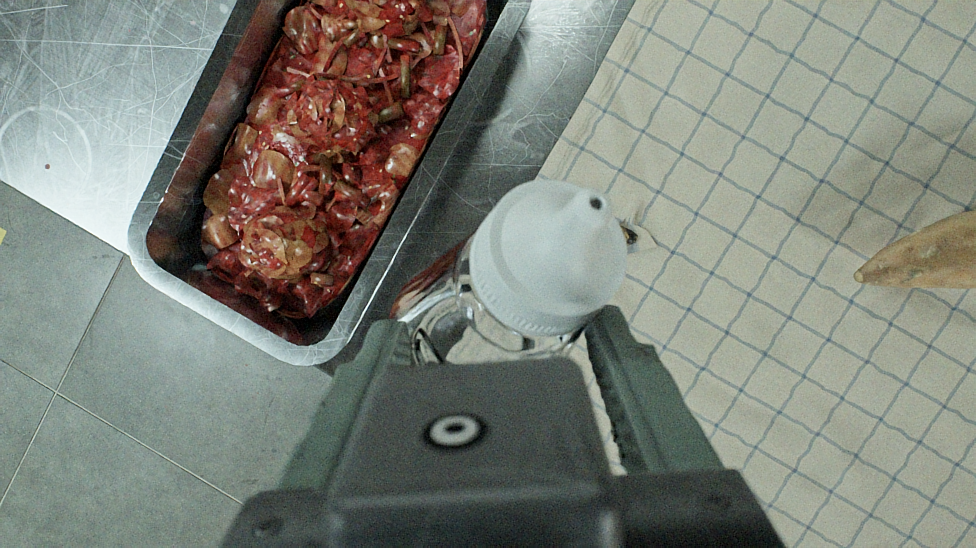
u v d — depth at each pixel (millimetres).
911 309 433
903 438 440
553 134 443
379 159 430
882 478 443
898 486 443
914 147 424
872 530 447
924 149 424
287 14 425
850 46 422
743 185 435
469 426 79
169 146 415
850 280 434
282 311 448
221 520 1424
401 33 417
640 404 146
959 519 441
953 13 416
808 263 436
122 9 461
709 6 428
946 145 423
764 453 449
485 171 449
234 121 441
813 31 424
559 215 155
